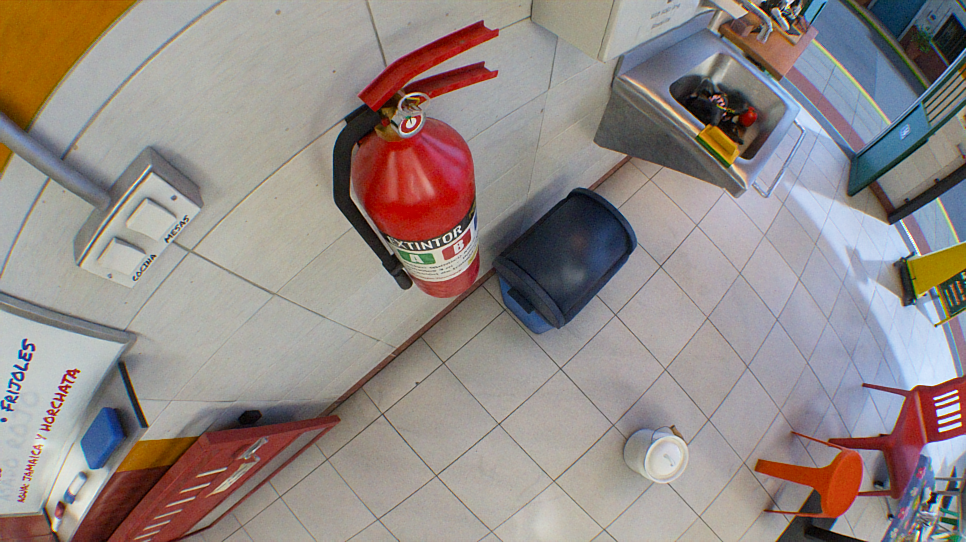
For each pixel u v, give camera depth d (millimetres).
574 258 934
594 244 947
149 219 216
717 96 785
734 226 1568
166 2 129
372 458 1317
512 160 775
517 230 1252
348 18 262
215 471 665
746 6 508
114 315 277
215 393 583
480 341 1442
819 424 1274
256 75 244
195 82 202
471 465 1310
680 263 1518
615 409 1357
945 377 1214
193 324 411
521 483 1286
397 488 1284
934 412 724
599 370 1402
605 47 368
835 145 1766
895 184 1423
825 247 1537
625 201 1604
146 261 245
